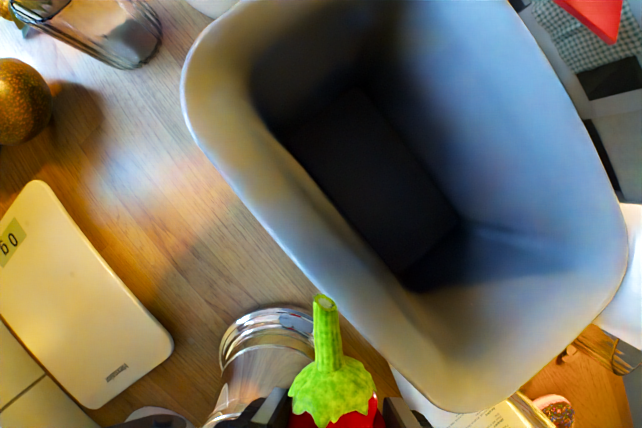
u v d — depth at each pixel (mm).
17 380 206
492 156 142
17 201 197
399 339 110
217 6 140
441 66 128
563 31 803
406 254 243
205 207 229
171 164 222
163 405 255
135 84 209
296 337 216
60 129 209
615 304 119
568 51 843
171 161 221
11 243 202
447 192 223
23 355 228
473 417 146
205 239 233
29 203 199
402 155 230
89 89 206
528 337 122
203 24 206
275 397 88
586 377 293
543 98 100
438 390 113
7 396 187
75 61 201
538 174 123
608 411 312
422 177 233
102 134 213
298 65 127
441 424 159
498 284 158
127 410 254
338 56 145
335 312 84
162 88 212
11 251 203
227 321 245
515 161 131
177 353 247
